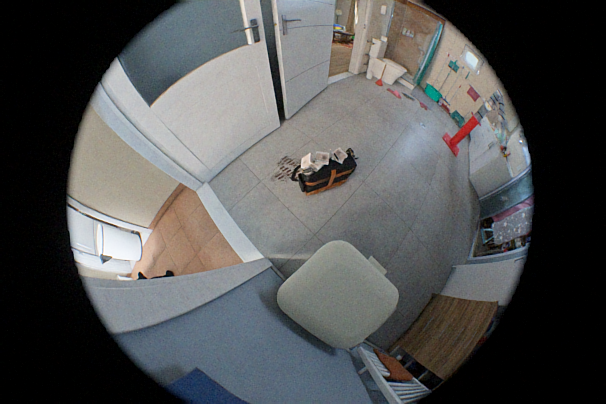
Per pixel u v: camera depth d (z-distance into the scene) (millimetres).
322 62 1116
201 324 169
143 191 772
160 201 1013
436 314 561
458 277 670
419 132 1378
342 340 354
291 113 1360
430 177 1180
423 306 791
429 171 1202
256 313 360
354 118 1398
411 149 1283
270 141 1308
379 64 1476
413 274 911
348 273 436
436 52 785
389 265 957
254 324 301
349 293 414
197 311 191
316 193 1115
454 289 623
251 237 1053
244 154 1273
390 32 996
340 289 421
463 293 478
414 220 1056
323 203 1120
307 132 1331
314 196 1138
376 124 1378
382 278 432
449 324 345
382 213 1085
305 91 1287
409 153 1265
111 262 523
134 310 56
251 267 634
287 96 1117
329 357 329
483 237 857
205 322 182
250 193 1157
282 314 473
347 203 1116
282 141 1303
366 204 1110
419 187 1146
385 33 1013
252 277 556
